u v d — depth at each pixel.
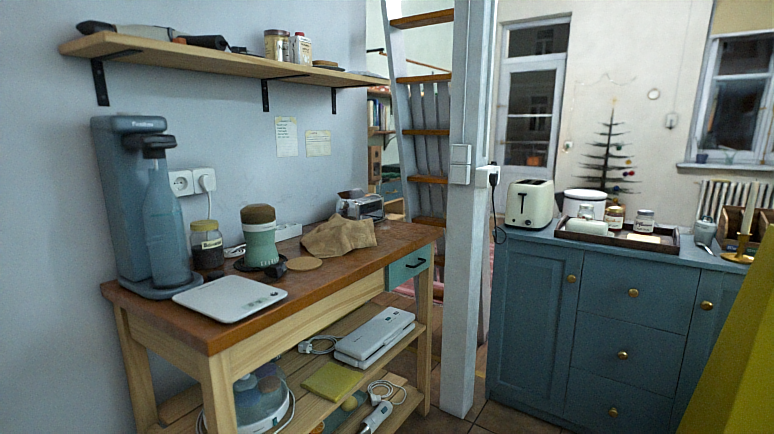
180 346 0.862
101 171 0.922
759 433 0.948
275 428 1.066
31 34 0.834
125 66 0.988
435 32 4.403
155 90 1.054
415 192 2.223
